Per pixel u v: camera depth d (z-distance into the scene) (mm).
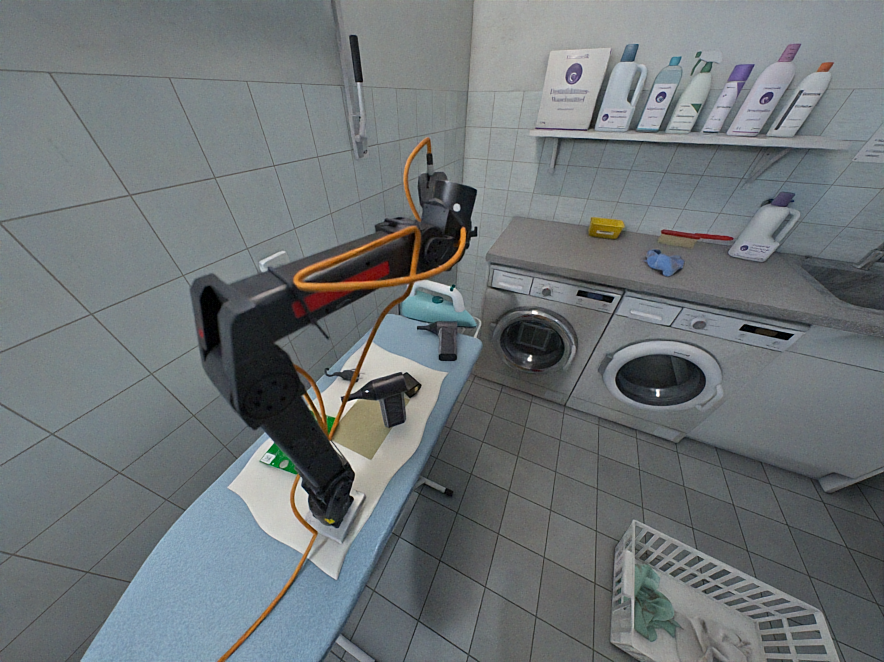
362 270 299
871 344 977
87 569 561
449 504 1338
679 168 1323
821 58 1002
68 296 439
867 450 1186
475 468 1468
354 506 520
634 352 1298
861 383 1056
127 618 421
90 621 592
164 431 618
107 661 389
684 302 1127
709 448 1552
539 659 969
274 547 488
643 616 1012
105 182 440
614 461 1496
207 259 599
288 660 390
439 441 1583
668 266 1158
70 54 380
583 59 1140
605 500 1351
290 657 392
